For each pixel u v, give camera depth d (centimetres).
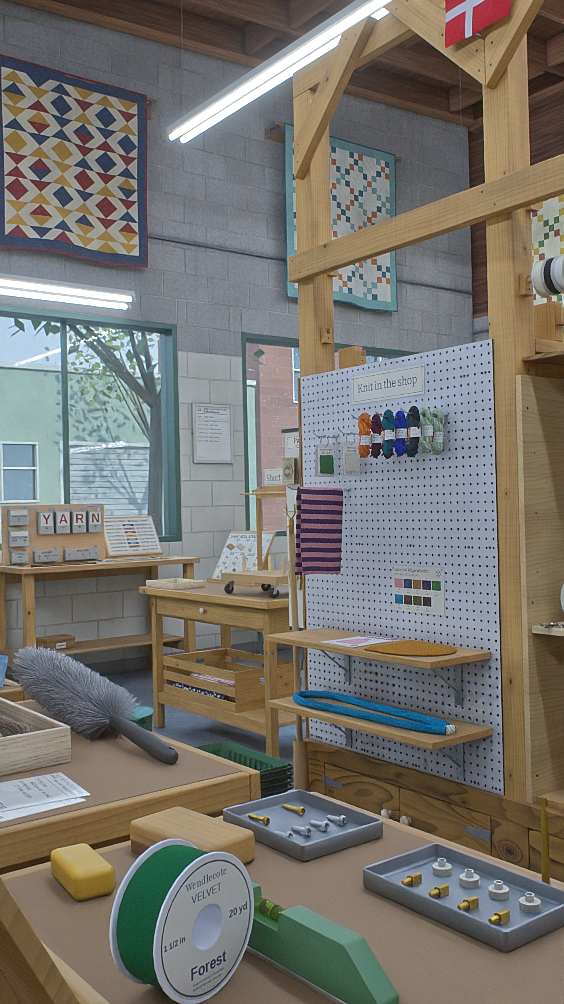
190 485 725.1
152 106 711.6
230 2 682.7
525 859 244.2
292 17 712.3
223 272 748.2
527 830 243.6
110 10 684.0
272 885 76.9
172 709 557.7
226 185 751.8
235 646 747.8
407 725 253.4
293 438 360.2
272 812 93.9
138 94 689.8
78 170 661.5
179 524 718.4
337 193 808.5
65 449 672.8
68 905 73.9
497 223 251.1
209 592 471.7
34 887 77.6
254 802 93.8
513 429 247.8
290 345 801.4
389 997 56.2
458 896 72.9
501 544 251.6
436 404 269.0
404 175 875.8
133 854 84.5
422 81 881.2
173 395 718.0
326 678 310.5
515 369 247.3
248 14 692.4
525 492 245.7
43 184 644.1
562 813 236.6
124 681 652.0
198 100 737.2
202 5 671.8
